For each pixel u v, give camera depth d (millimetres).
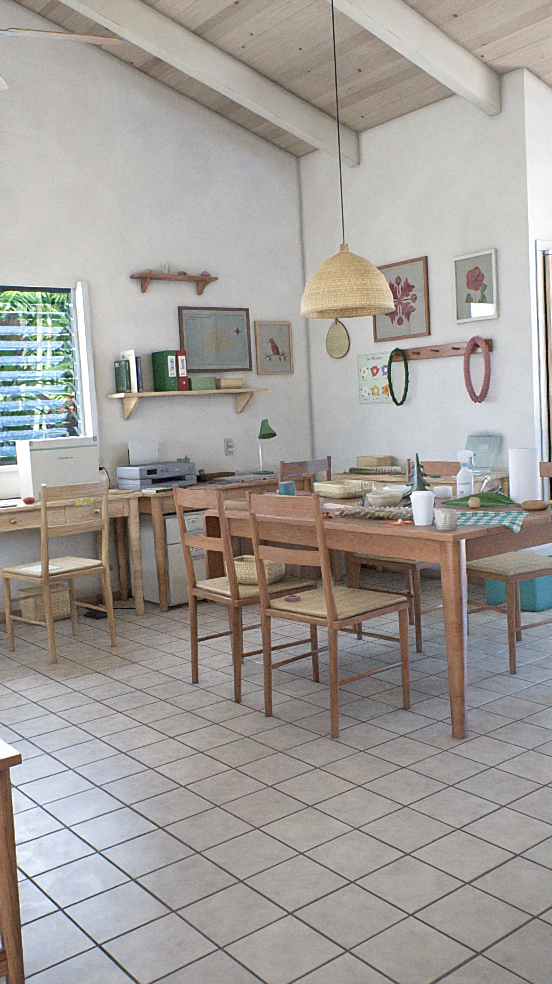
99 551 5761
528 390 5322
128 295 5907
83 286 5640
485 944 1976
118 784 2948
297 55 5411
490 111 5283
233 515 4030
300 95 5859
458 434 5780
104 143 5762
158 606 5658
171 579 5531
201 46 5410
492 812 2603
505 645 4330
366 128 6131
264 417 6636
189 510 5752
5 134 5362
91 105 5697
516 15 4700
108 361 5834
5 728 3551
